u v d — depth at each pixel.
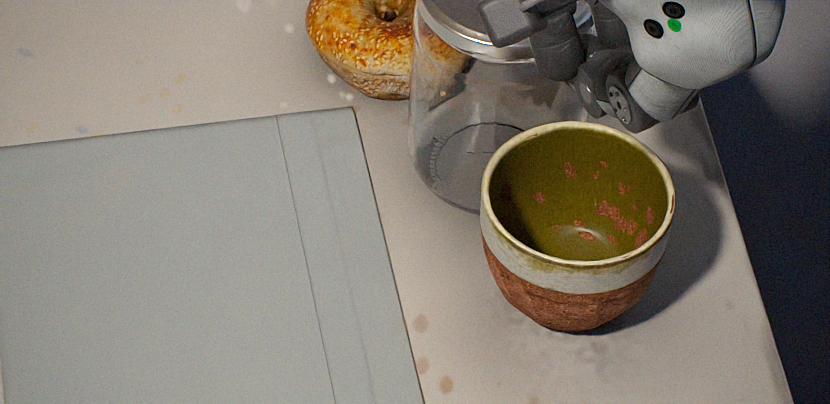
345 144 1.132
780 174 1.498
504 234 0.996
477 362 1.043
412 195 1.111
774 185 1.505
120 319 1.053
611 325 1.059
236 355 1.041
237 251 1.083
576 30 0.937
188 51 1.174
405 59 1.133
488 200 1.009
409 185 1.115
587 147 1.050
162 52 1.173
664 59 0.813
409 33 1.138
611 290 1.003
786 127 1.463
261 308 1.060
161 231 1.090
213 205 1.102
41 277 1.069
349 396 1.026
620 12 0.814
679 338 1.055
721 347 1.053
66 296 1.061
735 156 1.478
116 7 1.194
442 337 1.052
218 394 1.025
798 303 1.607
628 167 1.046
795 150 1.482
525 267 0.998
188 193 1.107
